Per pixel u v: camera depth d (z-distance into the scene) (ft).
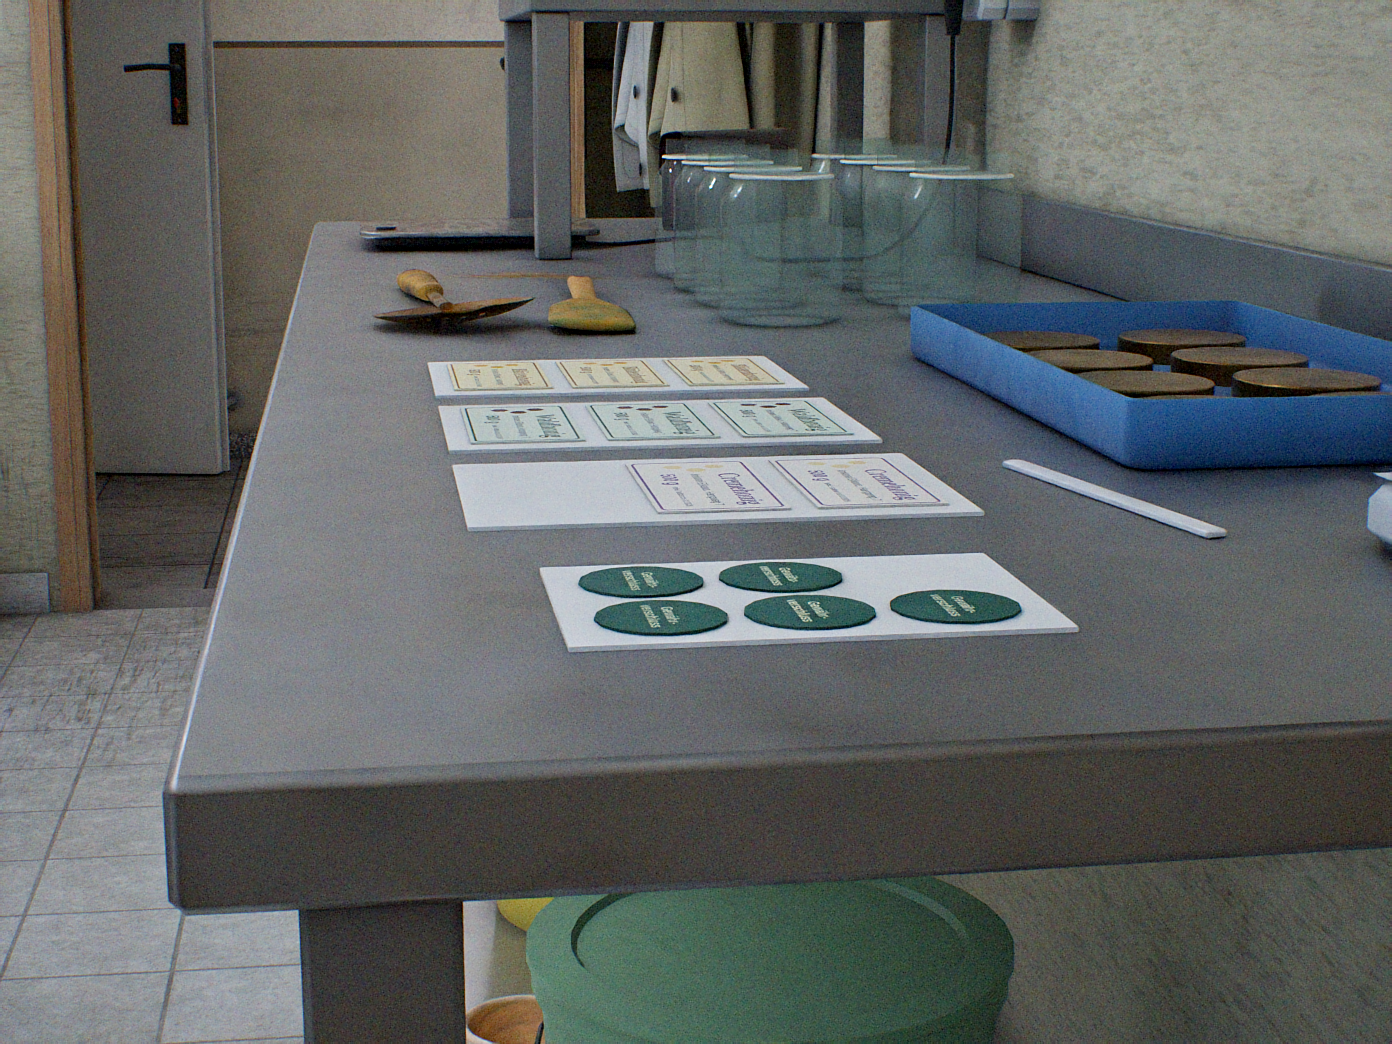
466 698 1.857
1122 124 5.155
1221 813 1.777
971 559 2.362
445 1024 1.746
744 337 4.352
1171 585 2.266
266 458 2.999
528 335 4.381
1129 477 2.866
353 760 1.690
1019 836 1.754
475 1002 6.510
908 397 3.561
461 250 6.433
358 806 1.664
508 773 1.683
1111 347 4.080
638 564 2.337
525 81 7.150
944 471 2.907
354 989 1.729
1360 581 2.284
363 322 4.607
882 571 2.305
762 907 4.818
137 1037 7.742
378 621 2.115
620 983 4.414
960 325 3.717
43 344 13.504
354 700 1.850
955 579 2.270
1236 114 4.478
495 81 19.054
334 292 5.227
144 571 14.968
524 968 6.760
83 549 13.762
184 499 17.476
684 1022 4.195
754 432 3.164
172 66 17.565
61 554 13.747
